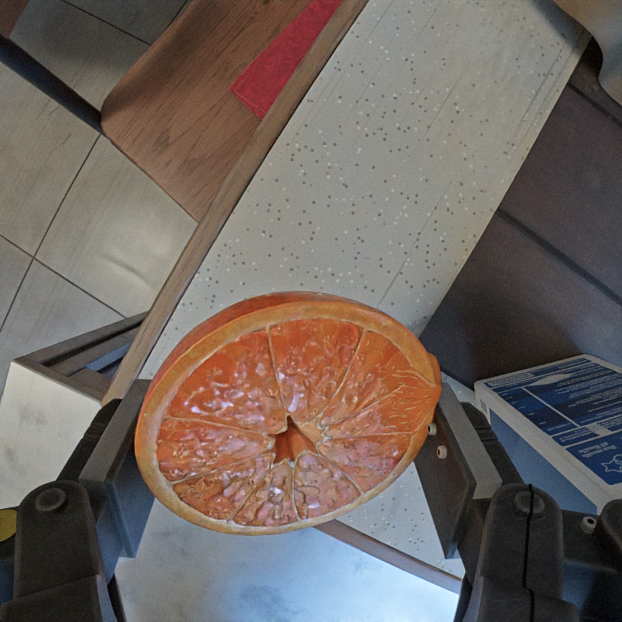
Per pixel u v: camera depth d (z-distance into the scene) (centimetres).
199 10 47.8
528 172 20.9
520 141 21.0
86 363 35.5
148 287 95.8
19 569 5.3
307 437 9.3
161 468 8.1
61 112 91.3
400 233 21.3
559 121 20.7
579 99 20.6
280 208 21.1
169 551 31.5
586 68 20.4
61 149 92.2
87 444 8.6
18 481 30.7
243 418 8.1
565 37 20.4
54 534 5.9
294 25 47.4
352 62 20.4
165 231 94.7
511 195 21.0
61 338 96.4
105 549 7.0
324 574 32.0
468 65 20.5
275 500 9.2
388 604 32.4
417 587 32.3
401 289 21.6
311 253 21.3
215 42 48.3
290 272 21.4
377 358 8.3
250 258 21.3
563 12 20.3
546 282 21.5
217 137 49.5
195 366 7.4
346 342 8.0
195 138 49.4
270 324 7.5
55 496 6.4
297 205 21.1
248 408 8.0
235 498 8.9
